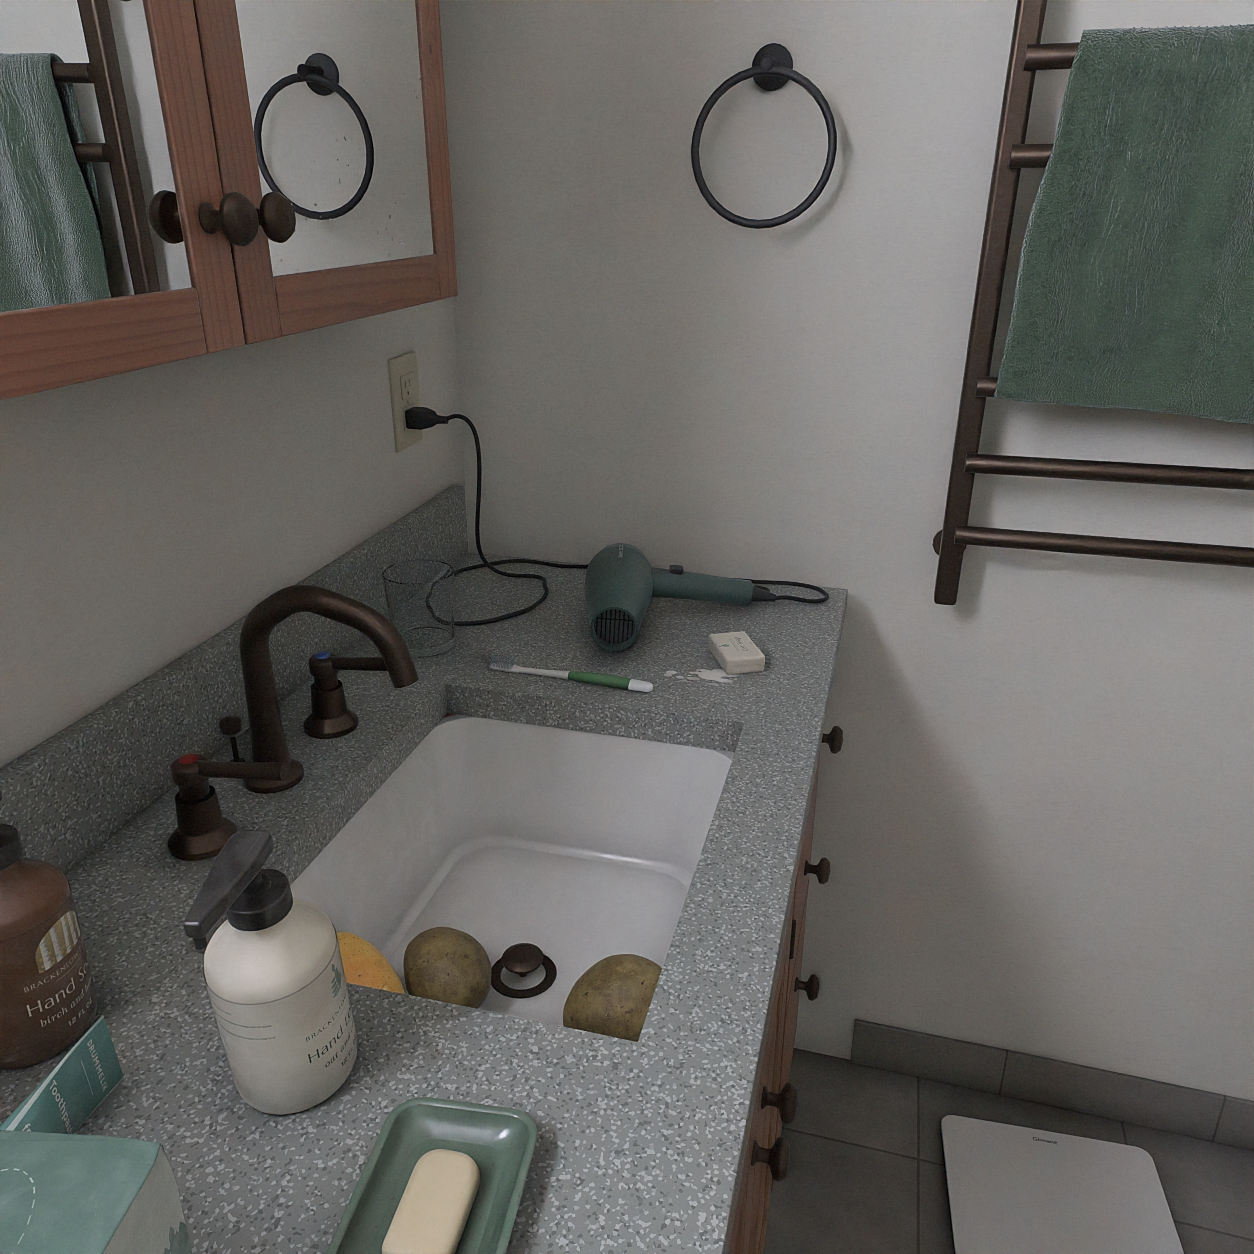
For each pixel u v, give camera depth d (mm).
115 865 815
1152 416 1246
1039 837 1495
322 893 890
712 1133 588
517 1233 533
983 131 1179
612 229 1324
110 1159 427
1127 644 1357
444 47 1294
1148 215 1073
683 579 1276
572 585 1381
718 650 1150
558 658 1168
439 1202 528
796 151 1235
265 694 888
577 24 1245
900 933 1619
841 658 1468
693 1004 679
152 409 872
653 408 1399
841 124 1213
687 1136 586
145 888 788
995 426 1295
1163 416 1243
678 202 1291
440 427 1414
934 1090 1685
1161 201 1068
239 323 762
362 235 921
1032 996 1600
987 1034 1649
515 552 1538
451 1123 582
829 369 1320
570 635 1228
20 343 580
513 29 1265
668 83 1243
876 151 1214
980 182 1199
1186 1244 1456
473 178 1345
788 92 1214
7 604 751
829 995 1701
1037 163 1093
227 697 977
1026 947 1570
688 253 1311
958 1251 1413
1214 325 1092
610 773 1089
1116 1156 1552
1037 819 1485
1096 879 1497
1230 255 1067
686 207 1291
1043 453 1293
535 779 1112
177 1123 595
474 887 1060
